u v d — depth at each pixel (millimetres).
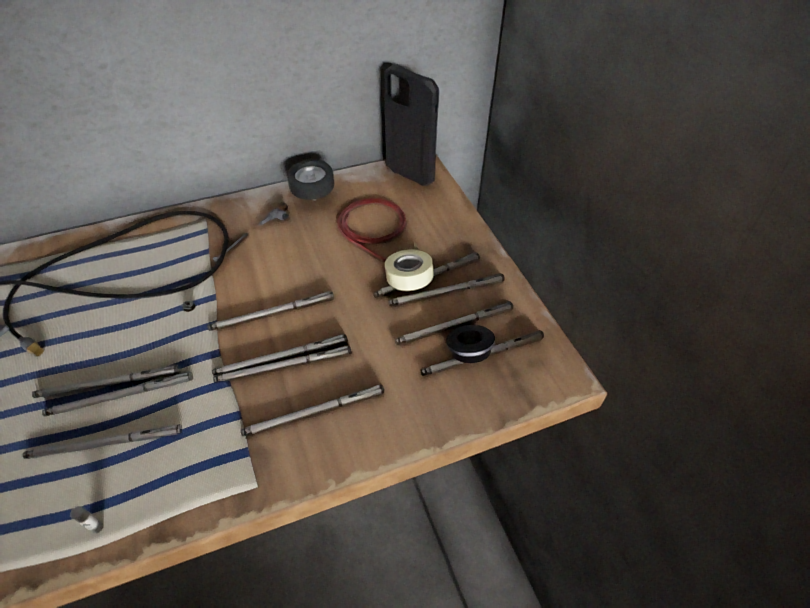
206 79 616
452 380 541
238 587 1221
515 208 804
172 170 681
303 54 637
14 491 459
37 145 599
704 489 570
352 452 489
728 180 439
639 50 490
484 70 744
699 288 501
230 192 736
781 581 499
